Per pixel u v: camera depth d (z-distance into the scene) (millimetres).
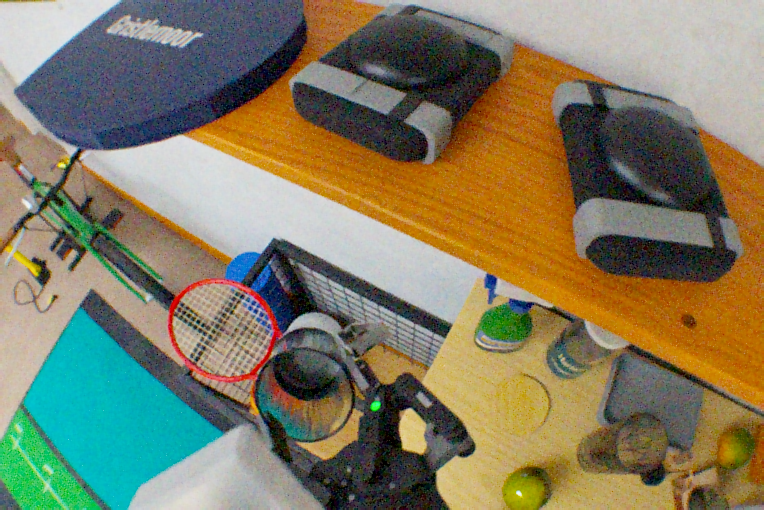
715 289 243
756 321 230
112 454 1379
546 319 720
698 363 222
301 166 294
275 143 306
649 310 238
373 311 1292
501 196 279
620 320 237
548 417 640
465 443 204
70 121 298
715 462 572
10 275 1792
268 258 1136
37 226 1948
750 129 287
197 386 961
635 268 229
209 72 311
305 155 299
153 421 1459
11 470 1282
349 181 286
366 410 234
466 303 738
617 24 295
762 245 260
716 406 622
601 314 241
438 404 218
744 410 611
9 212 2017
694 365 226
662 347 231
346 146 302
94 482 1313
